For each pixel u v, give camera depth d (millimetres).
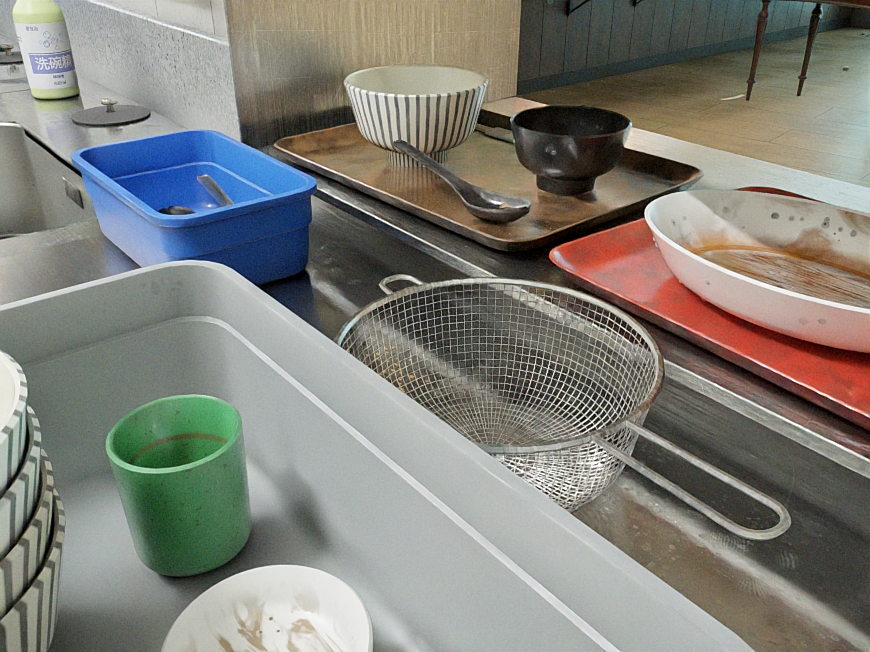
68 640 405
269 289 757
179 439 457
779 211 649
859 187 823
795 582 442
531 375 625
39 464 335
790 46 6547
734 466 529
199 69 1145
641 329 518
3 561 304
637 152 867
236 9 866
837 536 473
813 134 4295
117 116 1284
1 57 1692
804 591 436
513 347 663
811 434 459
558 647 313
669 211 646
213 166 917
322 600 379
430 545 370
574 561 294
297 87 946
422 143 832
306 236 770
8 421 304
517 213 707
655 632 271
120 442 424
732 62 5992
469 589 353
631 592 274
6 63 1672
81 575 442
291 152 862
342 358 397
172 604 425
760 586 439
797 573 448
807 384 465
